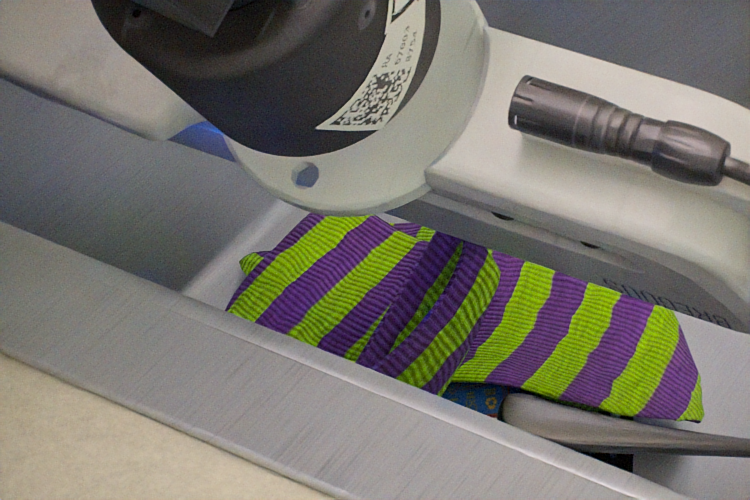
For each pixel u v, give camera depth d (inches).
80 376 13.47
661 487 12.66
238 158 17.00
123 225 23.34
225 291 25.10
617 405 21.88
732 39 25.73
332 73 14.26
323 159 16.77
